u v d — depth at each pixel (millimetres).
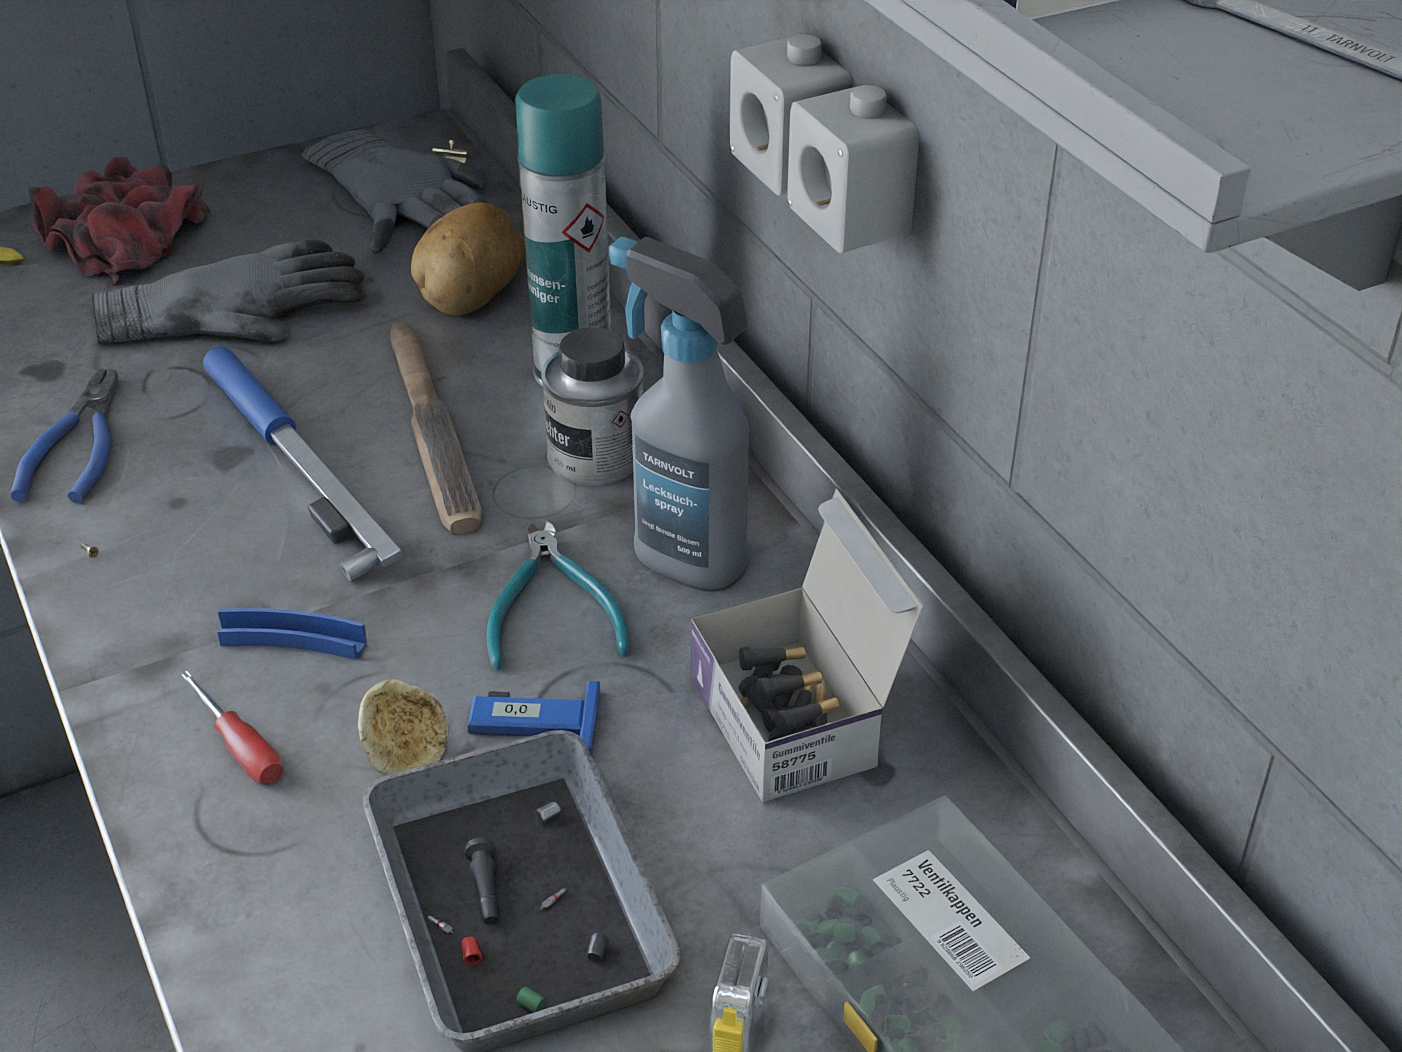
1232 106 657
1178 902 1048
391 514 1360
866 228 1154
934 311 1177
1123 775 1085
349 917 1081
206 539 1339
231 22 1844
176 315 1516
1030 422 1113
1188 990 1042
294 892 1095
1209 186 591
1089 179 986
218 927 1075
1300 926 1018
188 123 1886
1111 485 1055
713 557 1277
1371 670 900
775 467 1379
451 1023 1019
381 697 1154
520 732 1188
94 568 1314
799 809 1144
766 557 1324
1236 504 956
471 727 1187
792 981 1047
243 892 1095
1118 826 1083
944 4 696
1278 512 927
